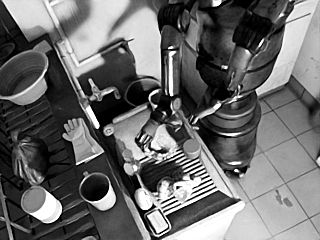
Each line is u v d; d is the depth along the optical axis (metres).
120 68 1.905
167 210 1.206
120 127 1.407
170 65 0.888
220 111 1.394
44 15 1.362
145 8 1.536
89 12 1.443
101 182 0.980
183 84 2.093
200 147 1.258
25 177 1.058
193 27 1.431
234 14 0.894
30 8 1.297
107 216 0.993
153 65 1.985
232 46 0.935
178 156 1.272
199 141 1.256
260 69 1.017
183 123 1.321
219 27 0.912
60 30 1.453
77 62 1.698
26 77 1.361
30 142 1.034
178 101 0.988
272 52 0.963
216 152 1.675
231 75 0.810
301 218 1.691
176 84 0.947
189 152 1.204
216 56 1.017
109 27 1.578
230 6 0.903
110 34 1.626
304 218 1.686
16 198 2.292
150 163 1.298
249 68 1.007
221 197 1.162
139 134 0.998
